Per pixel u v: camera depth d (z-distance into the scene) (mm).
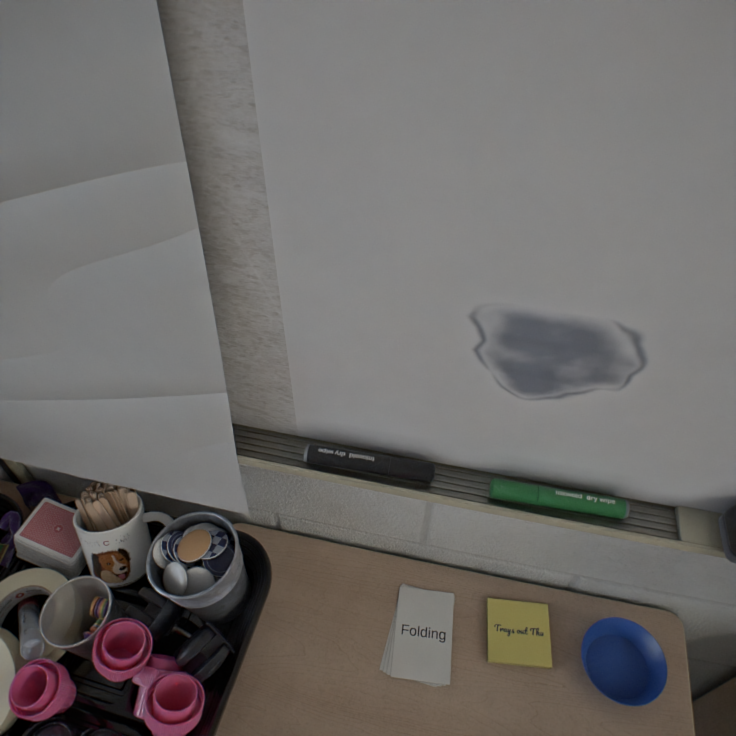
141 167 397
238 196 417
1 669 641
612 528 552
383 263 433
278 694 682
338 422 590
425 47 318
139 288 475
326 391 557
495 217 385
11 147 408
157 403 570
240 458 599
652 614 747
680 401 468
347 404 565
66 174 415
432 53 319
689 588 712
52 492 881
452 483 590
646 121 320
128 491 731
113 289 482
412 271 432
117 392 573
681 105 310
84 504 726
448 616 743
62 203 433
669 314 410
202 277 454
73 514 787
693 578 692
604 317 424
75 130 389
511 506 573
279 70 344
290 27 325
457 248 409
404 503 706
